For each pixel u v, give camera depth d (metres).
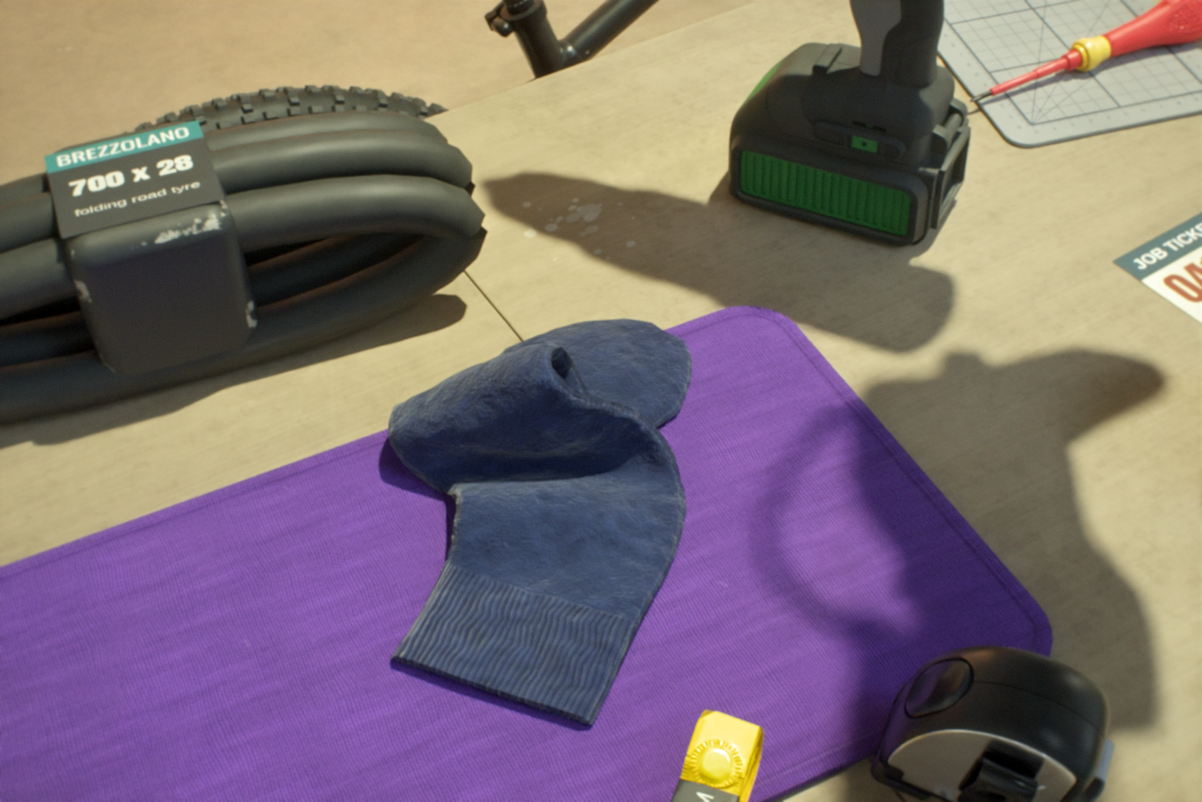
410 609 0.614
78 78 2.689
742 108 0.764
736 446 0.668
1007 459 0.665
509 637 0.595
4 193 0.683
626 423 0.640
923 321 0.726
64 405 0.688
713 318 0.724
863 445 0.666
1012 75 0.854
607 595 0.608
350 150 0.699
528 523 0.621
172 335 0.684
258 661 0.599
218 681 0.594
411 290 0.714
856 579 0.617
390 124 0.731
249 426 0.693
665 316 0.734
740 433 0.674
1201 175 0.794
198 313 0.681
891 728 0.538
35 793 0.563
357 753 0.570
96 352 0.692
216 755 0.571
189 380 0.703
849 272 0.751
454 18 2.782
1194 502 0.645
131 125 2.589
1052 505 0.647
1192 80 0.845
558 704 0.574
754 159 0.769
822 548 0.629
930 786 0.539
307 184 0.684
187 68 2.700
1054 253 0.756
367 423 0.692
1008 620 0.601
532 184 0.806
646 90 0.861
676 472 0.649
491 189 0.804
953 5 0.904
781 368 0.700
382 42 2.736
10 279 0.648
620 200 0.795
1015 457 0.666
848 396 0.687
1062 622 0.606
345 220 0.684
